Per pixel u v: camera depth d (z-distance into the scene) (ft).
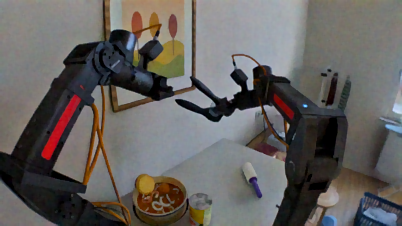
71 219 0.785
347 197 5.811
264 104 1.787
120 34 1.189
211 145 3.631
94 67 0.959
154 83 1.495
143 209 1.977
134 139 2.367
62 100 0.777
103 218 1.124
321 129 0.899
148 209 1.981
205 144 3.594
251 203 2.286
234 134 4.377
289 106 1.116
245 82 1.909
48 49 1.361
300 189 0.923
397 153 5.448
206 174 2.847
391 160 5.668
